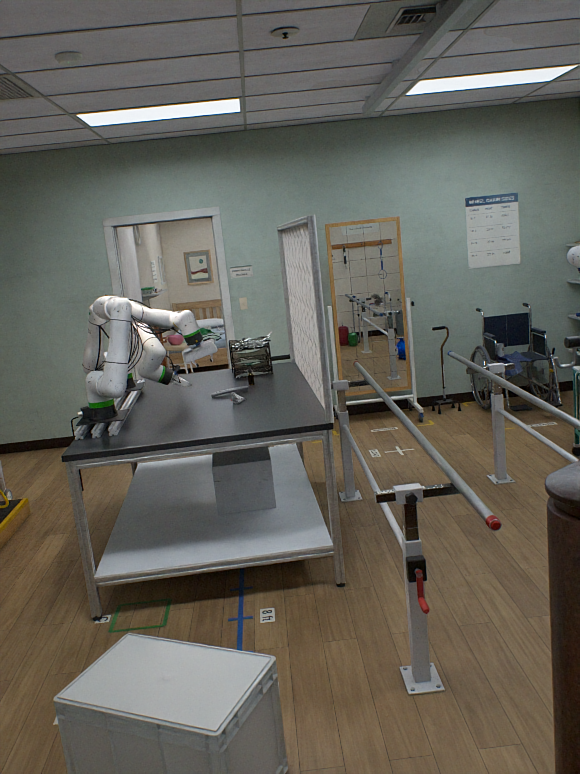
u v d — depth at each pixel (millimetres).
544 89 6034
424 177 6698
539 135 6675
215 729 2040
